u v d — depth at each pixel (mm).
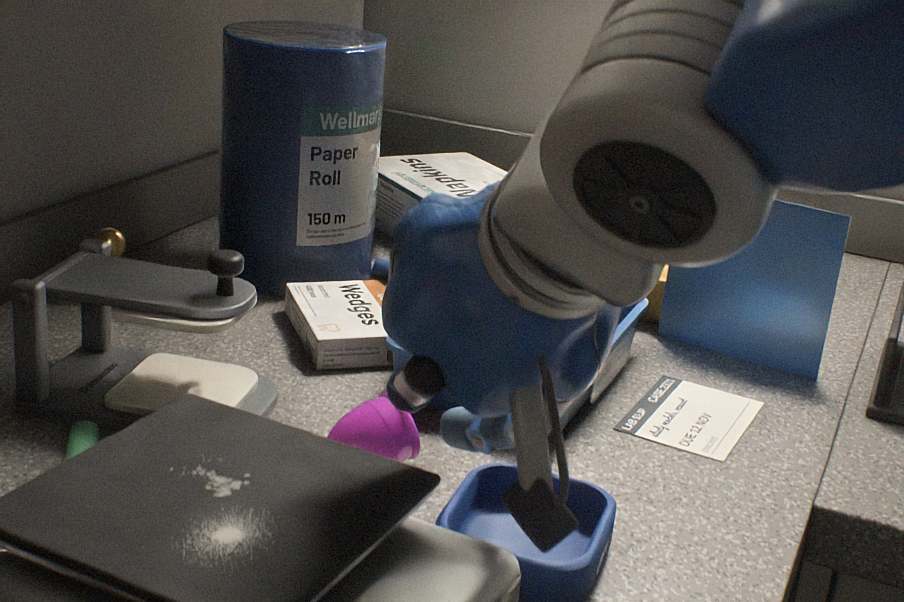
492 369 459
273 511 505
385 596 495
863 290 1101
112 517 491
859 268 1161
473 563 523
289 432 572
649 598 617
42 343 733
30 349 731
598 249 390
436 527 548
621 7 365
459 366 467
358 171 950
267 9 1172
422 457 737
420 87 1354
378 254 1082
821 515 723
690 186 337
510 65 1303
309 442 564
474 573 516
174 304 722
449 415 590
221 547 477
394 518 510
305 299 898
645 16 351
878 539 713
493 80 1316
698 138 326
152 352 847
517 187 402
